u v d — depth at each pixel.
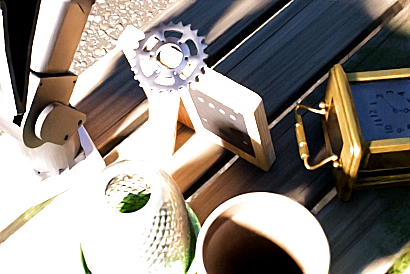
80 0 0.769
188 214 0.813
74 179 0.892
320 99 0.954
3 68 0.518
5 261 0.858
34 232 0.875
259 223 0.796
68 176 0.892
